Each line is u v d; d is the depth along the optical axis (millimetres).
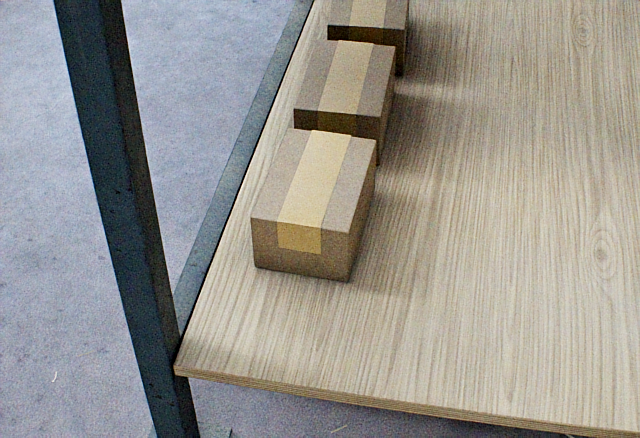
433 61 1346
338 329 982
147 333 919
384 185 1149
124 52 717
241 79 1692
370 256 1060
